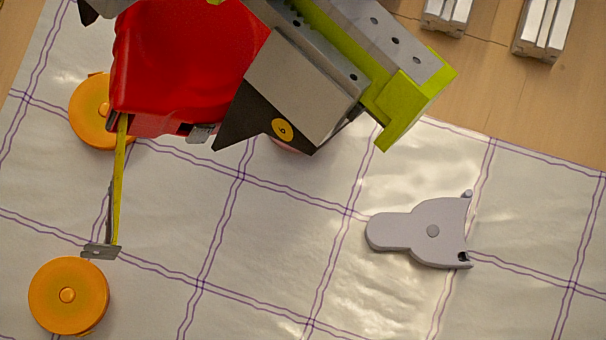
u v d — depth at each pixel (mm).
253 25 450
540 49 697
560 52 692
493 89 718
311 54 369
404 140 710
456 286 692
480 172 706
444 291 692
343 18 366
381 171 707
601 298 690
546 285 692
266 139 711
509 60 721
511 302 690
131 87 425
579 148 710
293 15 371
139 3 438
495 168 706
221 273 696
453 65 721
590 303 690
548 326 687
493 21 726
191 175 708
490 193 703
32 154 713
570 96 716
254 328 689
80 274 683
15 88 721
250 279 695
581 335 686
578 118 714
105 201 706
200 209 703
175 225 702
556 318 688
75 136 713
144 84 427
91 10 443
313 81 372
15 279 697
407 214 683
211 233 701
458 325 688
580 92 717
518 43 698
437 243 679
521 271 694
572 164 706
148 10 437
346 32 368
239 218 702
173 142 712
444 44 724
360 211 702
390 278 694
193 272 696
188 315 691
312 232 700
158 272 696
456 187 704
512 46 720
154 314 692
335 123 376
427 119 712
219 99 435
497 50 722
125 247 700
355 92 366
